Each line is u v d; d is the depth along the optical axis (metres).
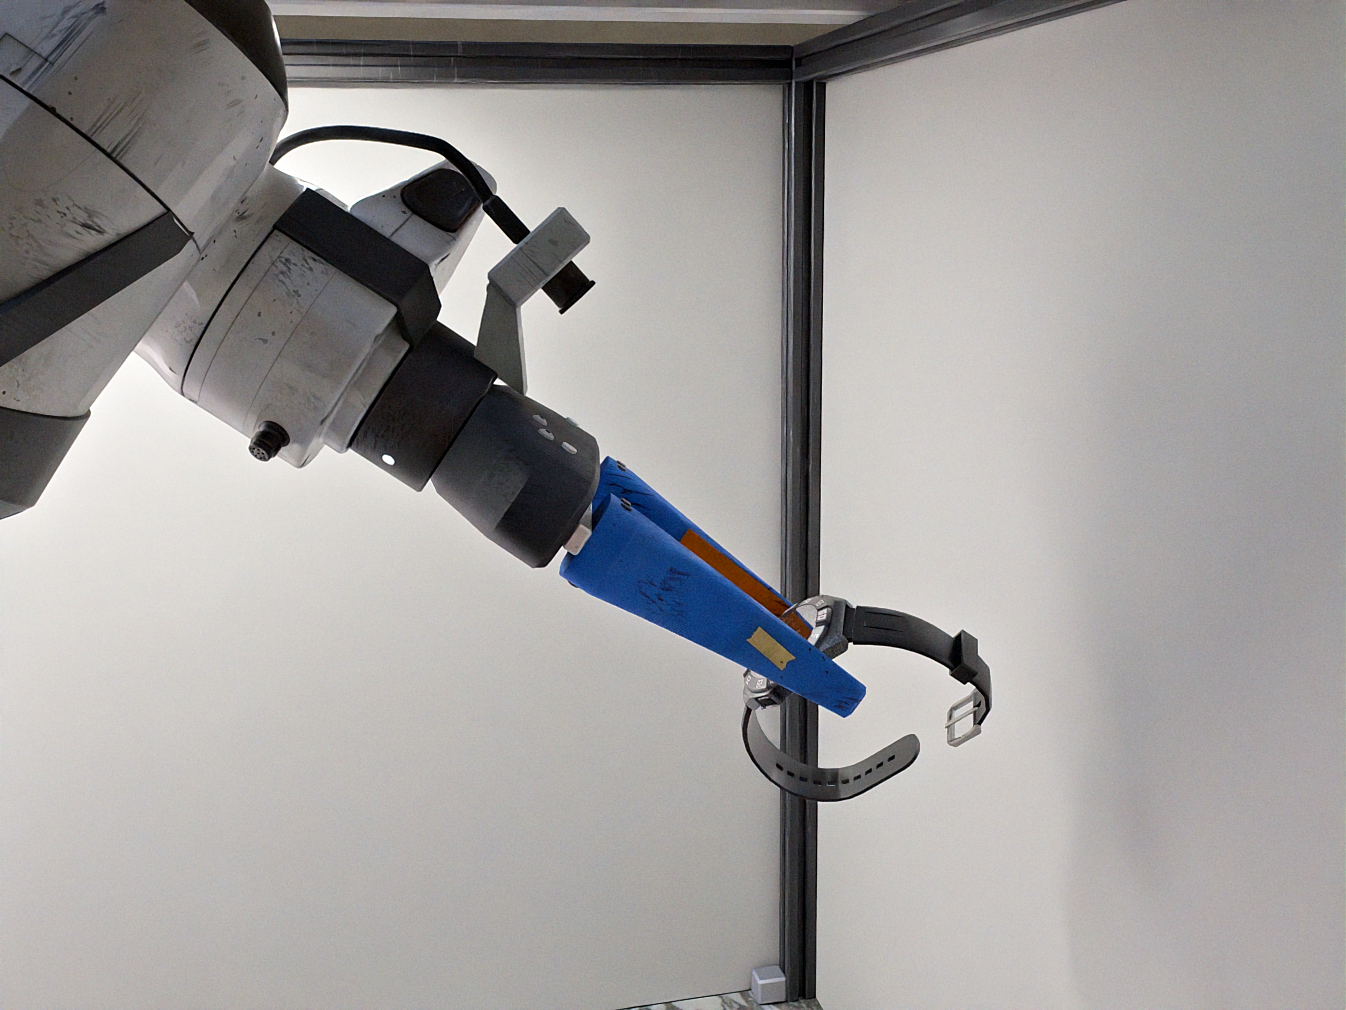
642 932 0.872
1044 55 0.518
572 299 0.465
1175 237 0.443
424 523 0.781
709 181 0.775
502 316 0.460
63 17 0.330
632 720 0.838
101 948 0.793
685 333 0.791
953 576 0.631
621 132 0.757
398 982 0.841
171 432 0.738
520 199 0.753
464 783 0.822
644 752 0.844
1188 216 0.435
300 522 0.764
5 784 0.760
